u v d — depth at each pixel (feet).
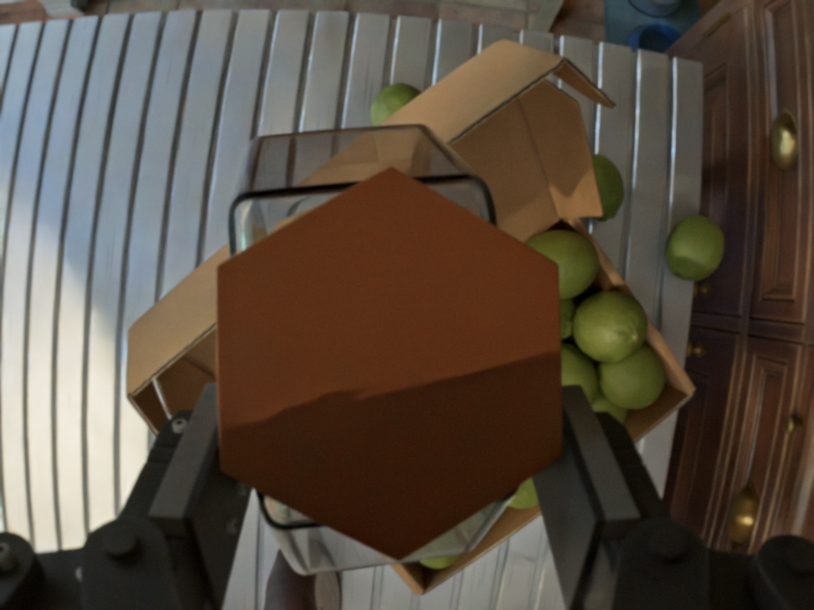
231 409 0.287
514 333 0.308
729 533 2.239
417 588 1.749
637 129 2.045
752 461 2.254
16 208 2.095
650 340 1.730
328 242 0.297
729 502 2.337
